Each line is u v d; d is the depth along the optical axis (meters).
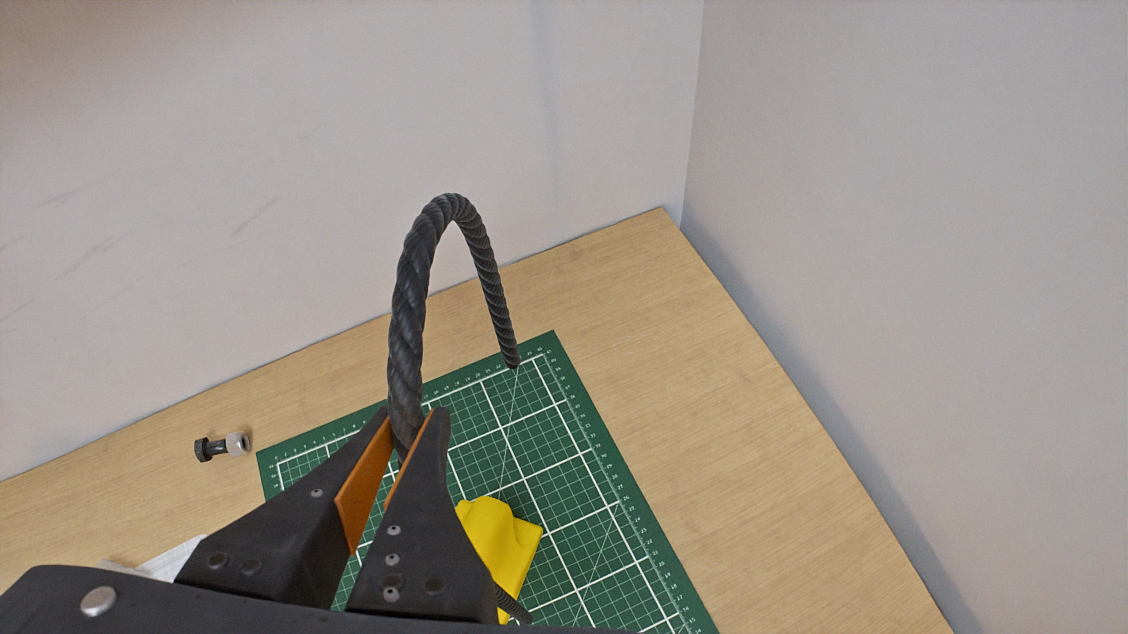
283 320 0.531
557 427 0.503
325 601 0.109
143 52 0.295
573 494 0.470
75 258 0.370
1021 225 0.261
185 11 0.291
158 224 0.391
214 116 0.355
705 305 0.566
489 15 0.394
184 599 0.077
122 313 0.430
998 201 0.271
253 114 0.369
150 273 0.419
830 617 0.399
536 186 0.546
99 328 0.427
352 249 0.506
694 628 0.404
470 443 0.499
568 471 0.481
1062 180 0.227
